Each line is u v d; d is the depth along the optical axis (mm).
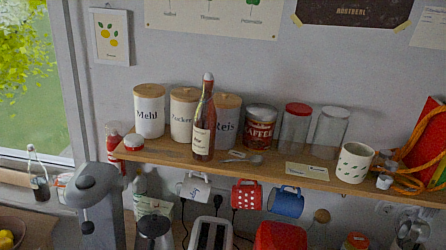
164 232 1048
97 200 891
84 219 1033
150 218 1094
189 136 1061
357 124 1044
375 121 1027
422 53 905
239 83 1061
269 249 915
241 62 1026
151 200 1270
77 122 1281
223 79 1066
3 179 1453
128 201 1436
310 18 921
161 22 1017
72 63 1122
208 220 1154
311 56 972
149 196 1394
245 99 1084
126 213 1429
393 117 1009
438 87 939
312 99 1035
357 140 1071
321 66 980
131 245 1276
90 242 1085
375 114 1016
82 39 1103
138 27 1042
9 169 1573
